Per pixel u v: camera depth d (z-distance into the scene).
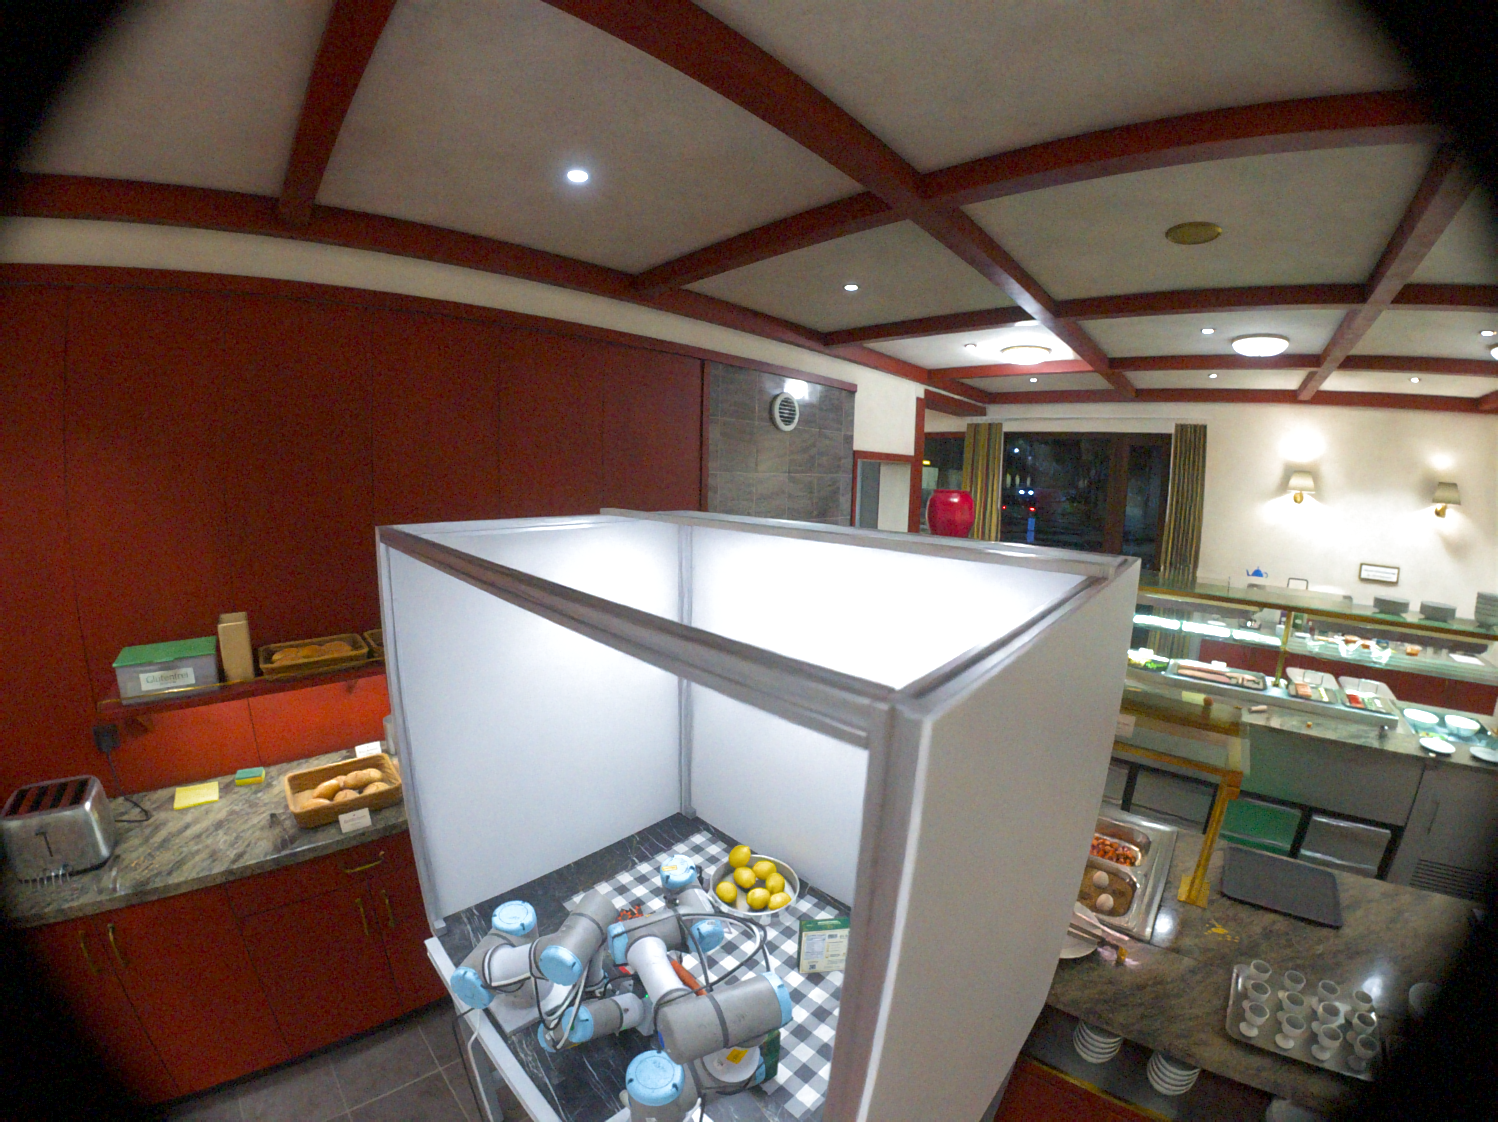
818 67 1.106
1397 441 3.306
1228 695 2.562
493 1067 1.525
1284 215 1.373
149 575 1.433
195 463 1.512
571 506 2.581
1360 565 3.580
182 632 1.519
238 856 1.252
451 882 1.261
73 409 1.212
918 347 3.942
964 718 0.308
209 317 1.478
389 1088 1.361
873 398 4.296
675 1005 0.651
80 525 1.264
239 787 1.574
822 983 1.127
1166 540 4.650
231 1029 1.170
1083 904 1.338
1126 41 0.866
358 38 0.808
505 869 1.370
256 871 1.250
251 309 1.571
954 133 1.326
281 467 1.717
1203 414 4.436
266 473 1.683
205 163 1.211
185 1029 1.071
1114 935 1.171
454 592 1.229
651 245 2.228
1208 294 2.139
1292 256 1.631
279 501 1.724
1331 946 0.975
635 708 1.644
